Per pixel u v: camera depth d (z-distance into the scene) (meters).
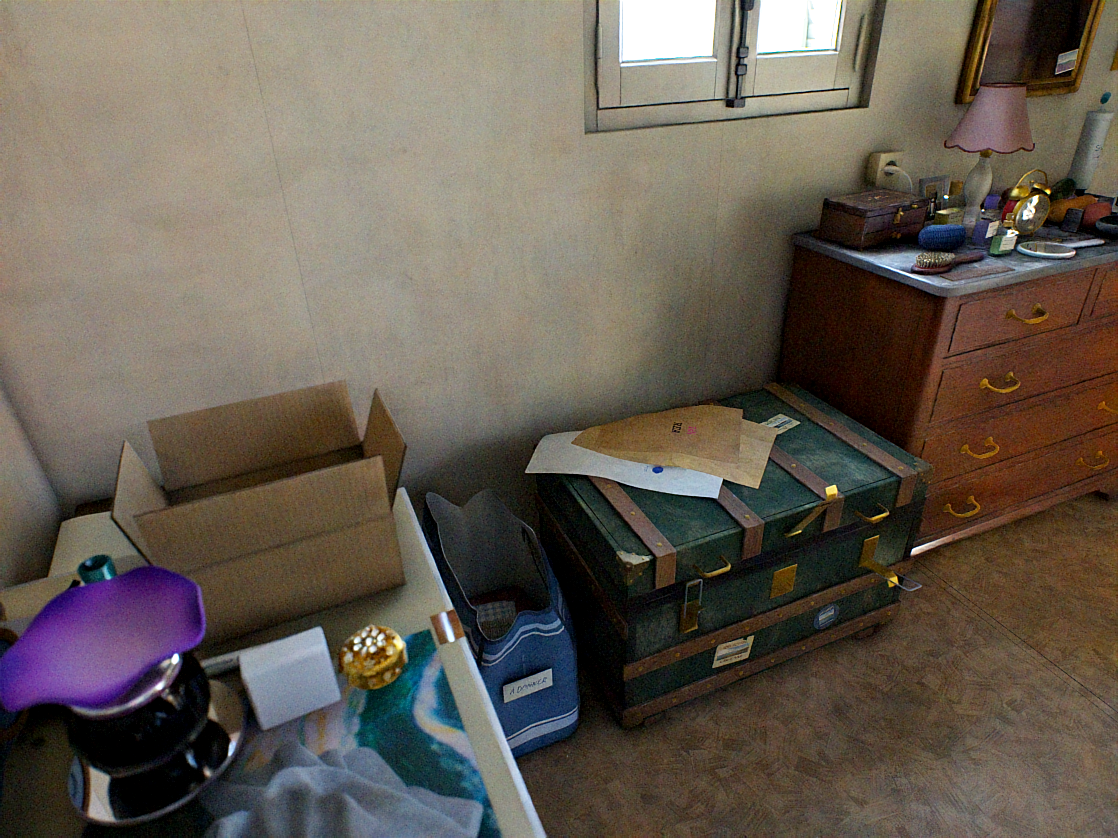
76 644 0.595
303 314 1.461
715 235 1.776
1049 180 2.171
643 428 1.693
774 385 1.875
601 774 1.454
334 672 0.756
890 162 1.861
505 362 1.700
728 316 1.909
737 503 1.426
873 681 1.633
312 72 1.275
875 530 1.547
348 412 0.948
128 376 1.381
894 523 1.564
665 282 1.780
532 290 1.643
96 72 1.155
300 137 1.314
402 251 1.483
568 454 1.608
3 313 1.253
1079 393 1.865
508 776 0.646
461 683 0.739
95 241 1.259
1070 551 1.999
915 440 1.670
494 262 1.575
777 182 1.779
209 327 1.399
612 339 1.793
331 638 0.800
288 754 0.657
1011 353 1.667
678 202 1.692
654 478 1.527
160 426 0.866
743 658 1.568
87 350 1.332
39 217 1.212
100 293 1.299
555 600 1.411
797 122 1.723
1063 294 1.644
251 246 1.364
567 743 1.519
